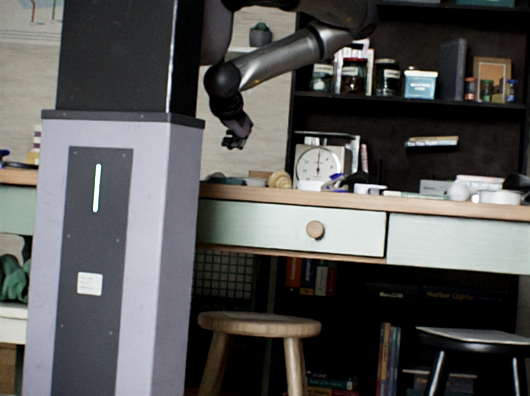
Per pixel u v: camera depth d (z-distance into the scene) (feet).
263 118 14.587
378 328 14.138
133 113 6.310
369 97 13.309
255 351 13.775
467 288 13.410
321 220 7.510
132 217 6.285
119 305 6.286
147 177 6.254
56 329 6.475
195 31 6.453
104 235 6.356
